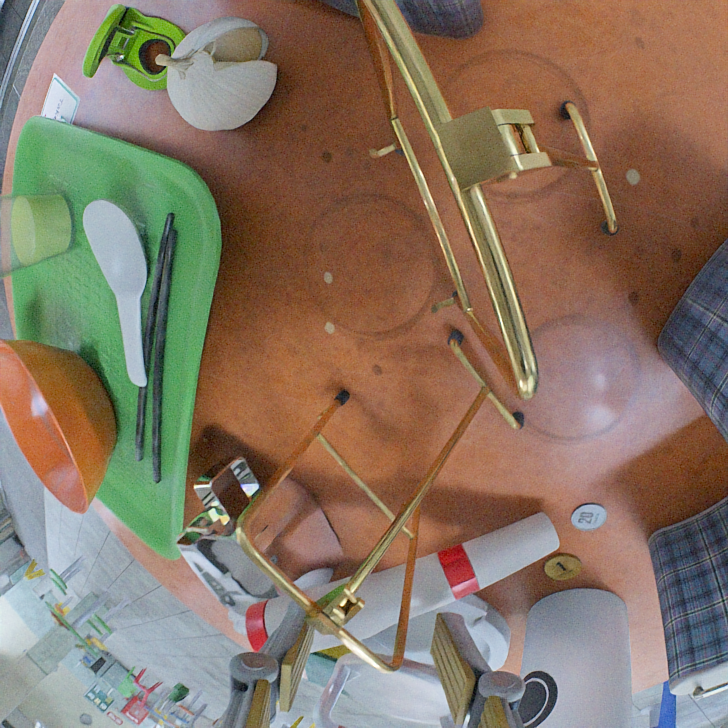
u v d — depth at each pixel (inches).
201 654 121.19
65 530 131.01
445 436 8.16
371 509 9.81
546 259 6.12
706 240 4.84
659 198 4.96
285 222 7.63
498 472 8.02
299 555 9.12
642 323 5.83
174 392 10.71
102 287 10.39
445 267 6.84
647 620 8.00
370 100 6.08
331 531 10.44
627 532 7.35
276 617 7.23
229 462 9.83
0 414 116.04
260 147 7.16
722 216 4.56
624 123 4.72
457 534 9.10
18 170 9.51
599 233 5.60
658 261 5.35
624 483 6.99
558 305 6.32
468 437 7.97
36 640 281.52
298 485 10.15
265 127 6.95
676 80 3.99
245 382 9.72
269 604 7.62
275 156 7.14
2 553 236.01
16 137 10.27
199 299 8.05
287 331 8.63
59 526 134.07
